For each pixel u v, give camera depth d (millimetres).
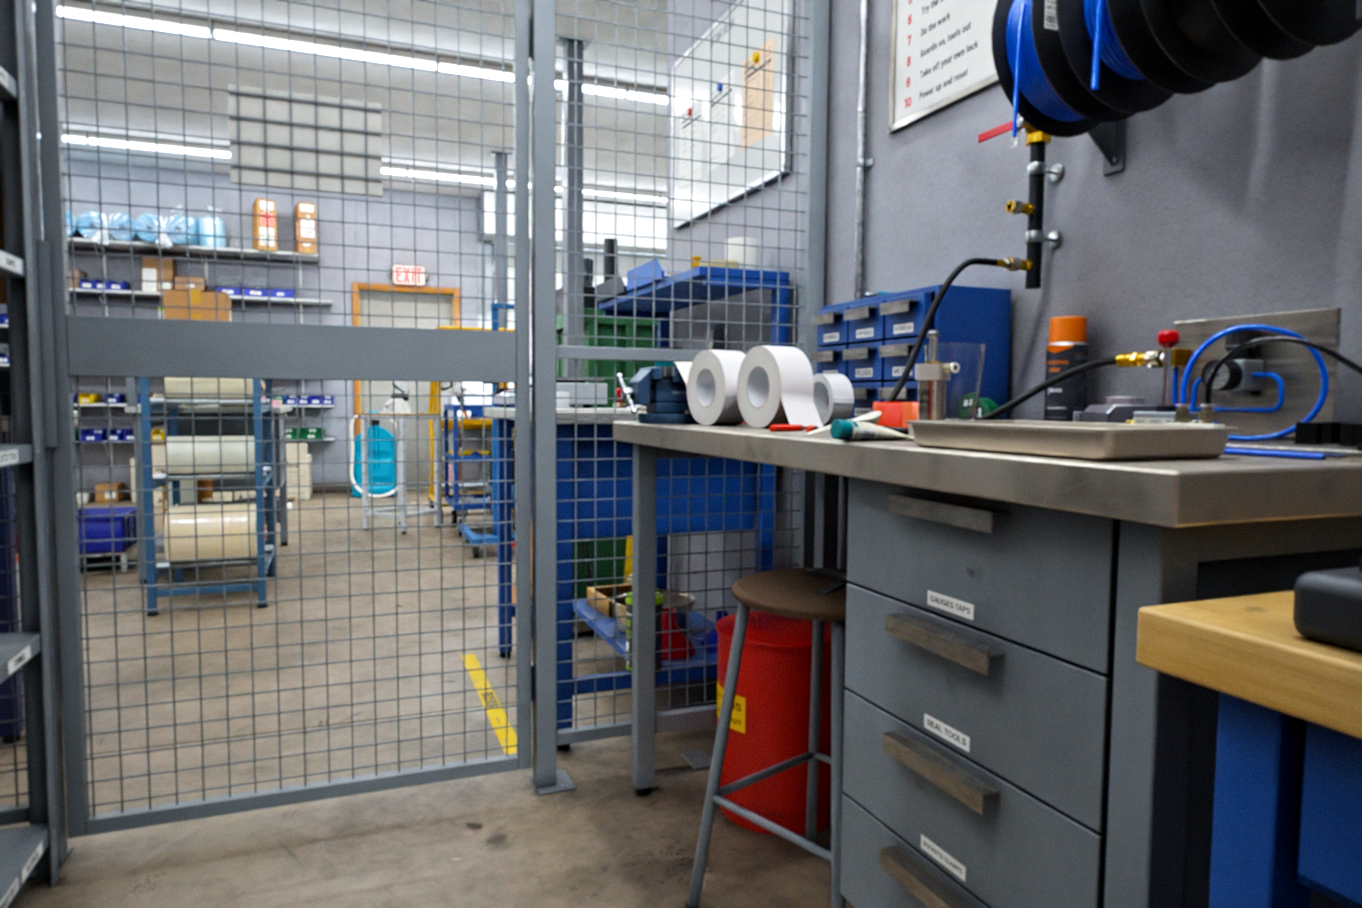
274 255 8038
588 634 3471
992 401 1550
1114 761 767
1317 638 544
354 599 4041
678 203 3242
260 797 1870
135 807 1980
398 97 5977
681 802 2027
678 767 2220
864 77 2088
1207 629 588
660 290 2679
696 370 1785
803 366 1580
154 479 3797
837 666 1383
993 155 1706
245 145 1795
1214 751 825
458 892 1650
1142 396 1397
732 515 2508
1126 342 1424
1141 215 1393
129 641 3319
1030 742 870
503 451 3093
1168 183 1347
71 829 1742
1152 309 1377
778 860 1775
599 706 2657
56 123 1657
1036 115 1309
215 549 3848
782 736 1851
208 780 2123
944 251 1849
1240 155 1239
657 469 2412
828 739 1882
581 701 2700
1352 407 1107
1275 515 708
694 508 2462
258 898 1625
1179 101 1327
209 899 1621
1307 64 1151
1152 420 1063
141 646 3254
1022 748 880
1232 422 1151
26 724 1687
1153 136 1370
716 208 2942
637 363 5438
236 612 3779
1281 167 1185
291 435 8155
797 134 2254
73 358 1692
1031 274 1537
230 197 8100
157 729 2445
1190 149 1311
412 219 8715
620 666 3058
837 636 1387
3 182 1618
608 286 3087
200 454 3825
